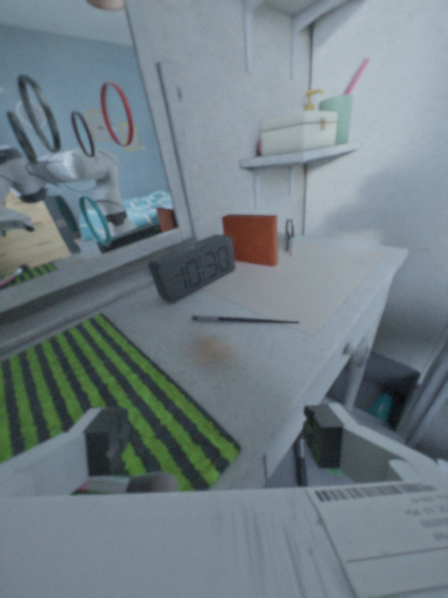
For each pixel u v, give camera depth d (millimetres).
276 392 214
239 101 573
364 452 77
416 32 530
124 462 175
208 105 518
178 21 425
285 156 532
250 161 602
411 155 635
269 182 748
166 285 352
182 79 462
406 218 708
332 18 616
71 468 75
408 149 633
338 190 806
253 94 597
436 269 715
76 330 337
